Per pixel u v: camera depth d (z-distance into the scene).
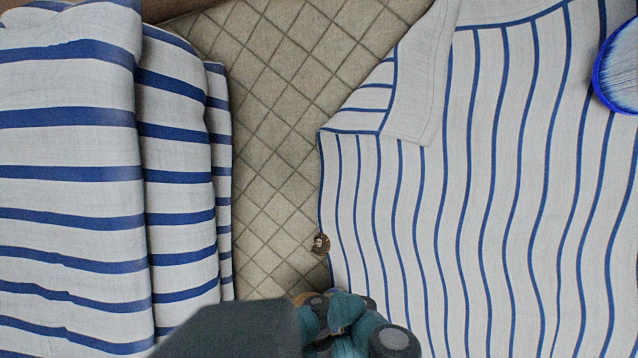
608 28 0.208
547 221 0.252
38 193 0.202
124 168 0.182
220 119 0.286
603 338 0.267
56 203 0.195
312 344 0.111
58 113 0.163
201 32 0.312
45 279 0.228
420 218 0.289
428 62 0.246
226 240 0.334
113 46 0.162
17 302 0.242
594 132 0.226
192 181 0.234
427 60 0.245
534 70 0.228
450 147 0.262
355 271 0.329
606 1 0.205
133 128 0.183
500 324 0.294
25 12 0.188
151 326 0.226
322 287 0.356
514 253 0.271
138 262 0.206
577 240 0.251
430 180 0.276
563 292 0.265
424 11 0.246
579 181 0.234
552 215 0.249
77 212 0.190
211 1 0.314
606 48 0.201
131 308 0.214
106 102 0.165
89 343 0.224
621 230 0.240
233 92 0.321
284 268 0.367
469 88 0.245
